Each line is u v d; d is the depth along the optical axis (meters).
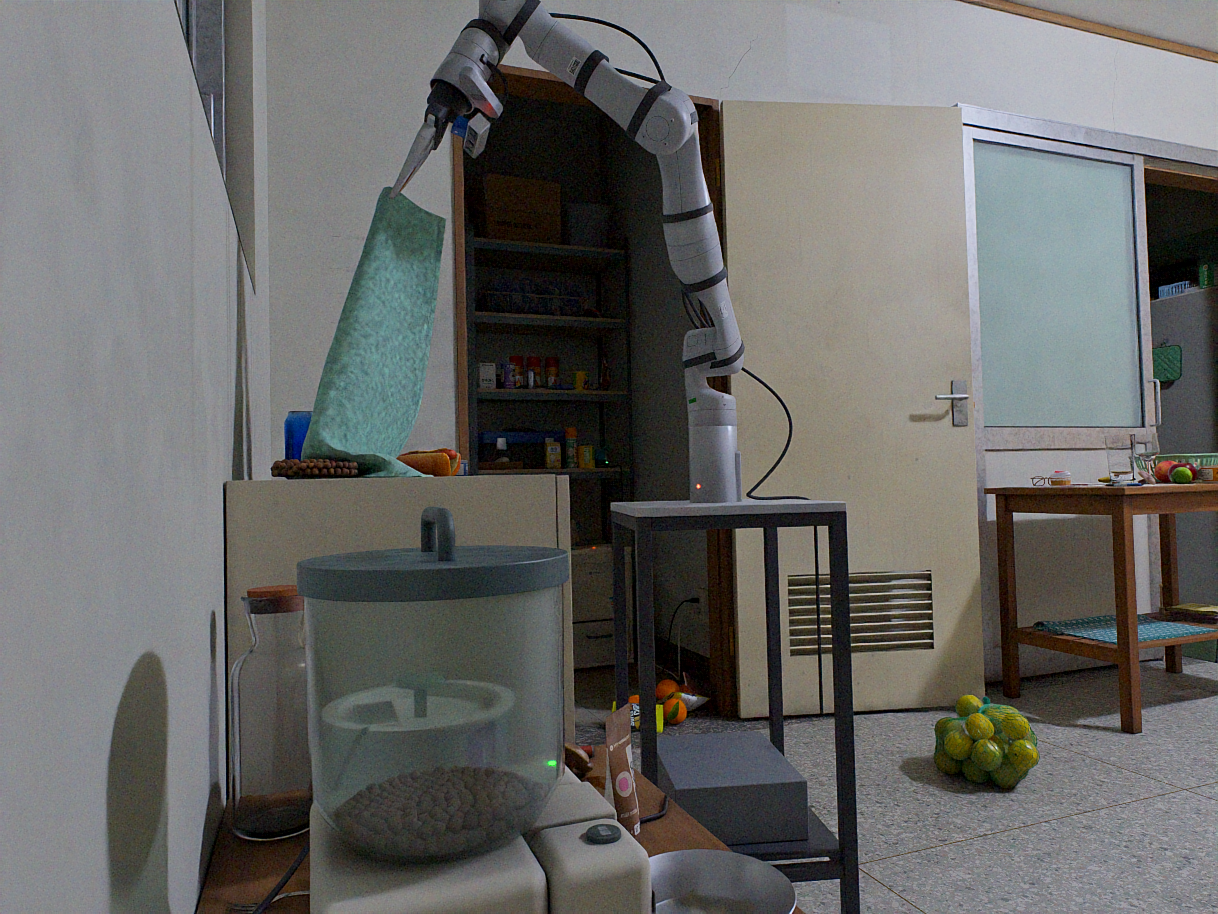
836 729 1.338
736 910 0.629
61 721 0.322
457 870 0.462
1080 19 3.249
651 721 1.292
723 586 2.622
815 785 2.010
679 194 1.369
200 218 0.769
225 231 1.008
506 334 3.893
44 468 0.305
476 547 0.601
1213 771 2.037
